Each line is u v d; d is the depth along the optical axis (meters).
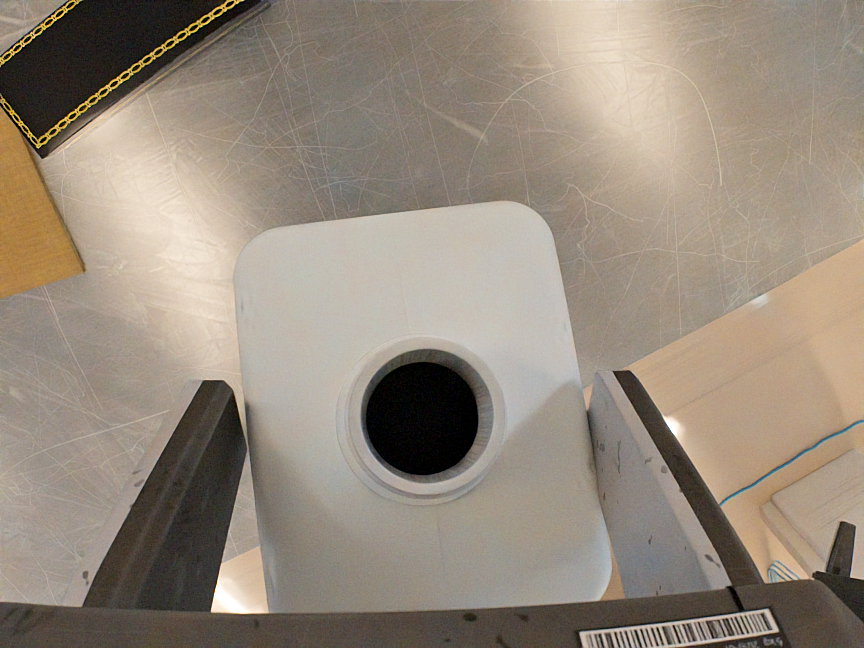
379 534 0.107
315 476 0.108
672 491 0.086
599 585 0.114
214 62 0.337
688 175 0.416
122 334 0.400
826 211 0.448
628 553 0.100
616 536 0.107
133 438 0.436
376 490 0.105
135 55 0.288
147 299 0.393
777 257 0.459
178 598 0.083
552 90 0.376
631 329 0.465
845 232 0.460
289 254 0.122
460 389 0.297
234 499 0.114
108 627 0.054
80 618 0.054
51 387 0.408
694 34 0.373
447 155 0.384
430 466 0.286
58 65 0.282
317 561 0.107
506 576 0.111
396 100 0.364
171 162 0.358
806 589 0.057
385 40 0.348
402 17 0.344
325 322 0.114
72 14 0.274
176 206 0.370
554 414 0.116
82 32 0.278
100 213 0.363
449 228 0.126
